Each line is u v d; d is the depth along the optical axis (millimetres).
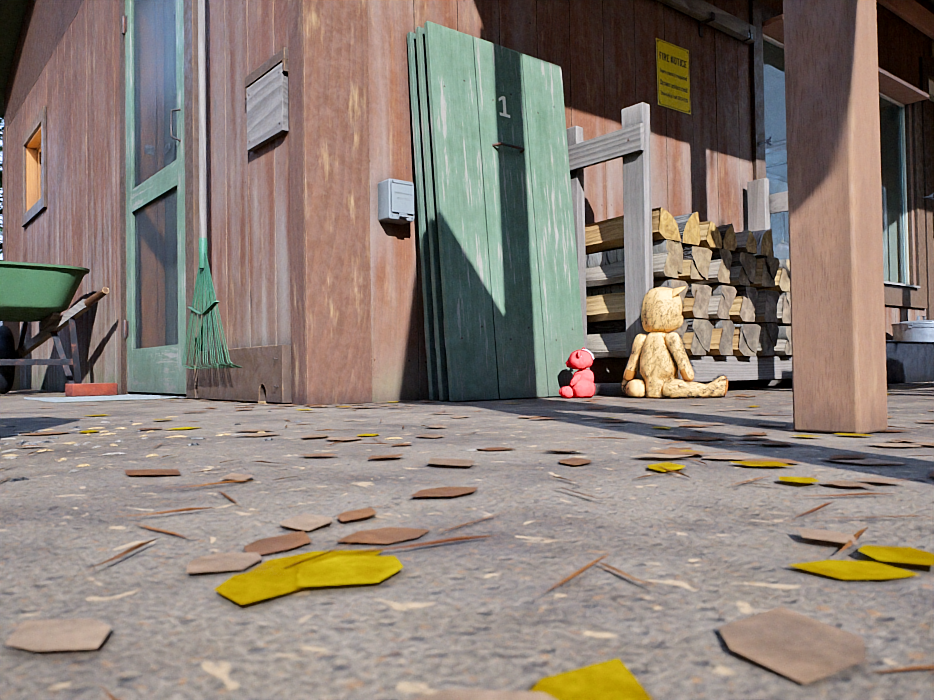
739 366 2779
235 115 2547
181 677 227
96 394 3479
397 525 447
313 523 442
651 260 2453
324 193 2161
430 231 2259
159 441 1038
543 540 402
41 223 5209
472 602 296
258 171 2401
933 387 2883
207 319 2746
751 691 211
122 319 3509
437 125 2252
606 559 360
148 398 2856
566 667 230
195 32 2793
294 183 2176
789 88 1039
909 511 466
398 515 478
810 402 1015
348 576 323
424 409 1800
